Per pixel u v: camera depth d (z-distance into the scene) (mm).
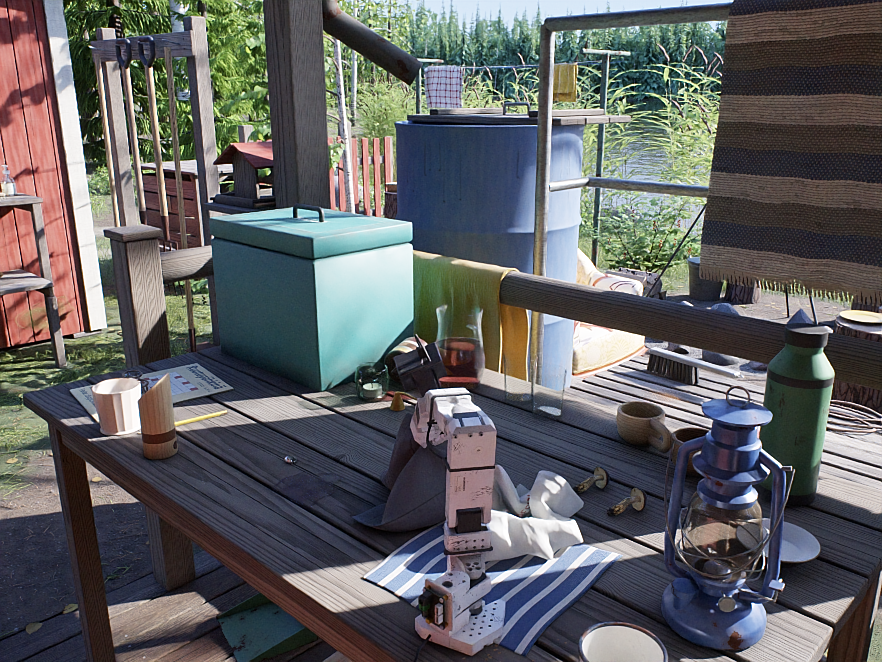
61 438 1681
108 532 2561
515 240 2251
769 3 1489
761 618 919
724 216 1634
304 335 1680
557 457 1387
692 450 912
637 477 1313
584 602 990
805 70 1463
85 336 4635
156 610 2170
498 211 2219
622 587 1020
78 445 1613
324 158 2315
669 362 2358
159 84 15387
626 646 831
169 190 5657
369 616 964
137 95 15947
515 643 914
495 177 2190
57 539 2523
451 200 2234
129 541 2510
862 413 2080
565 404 1621
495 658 892
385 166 7735
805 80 1466
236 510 1210
